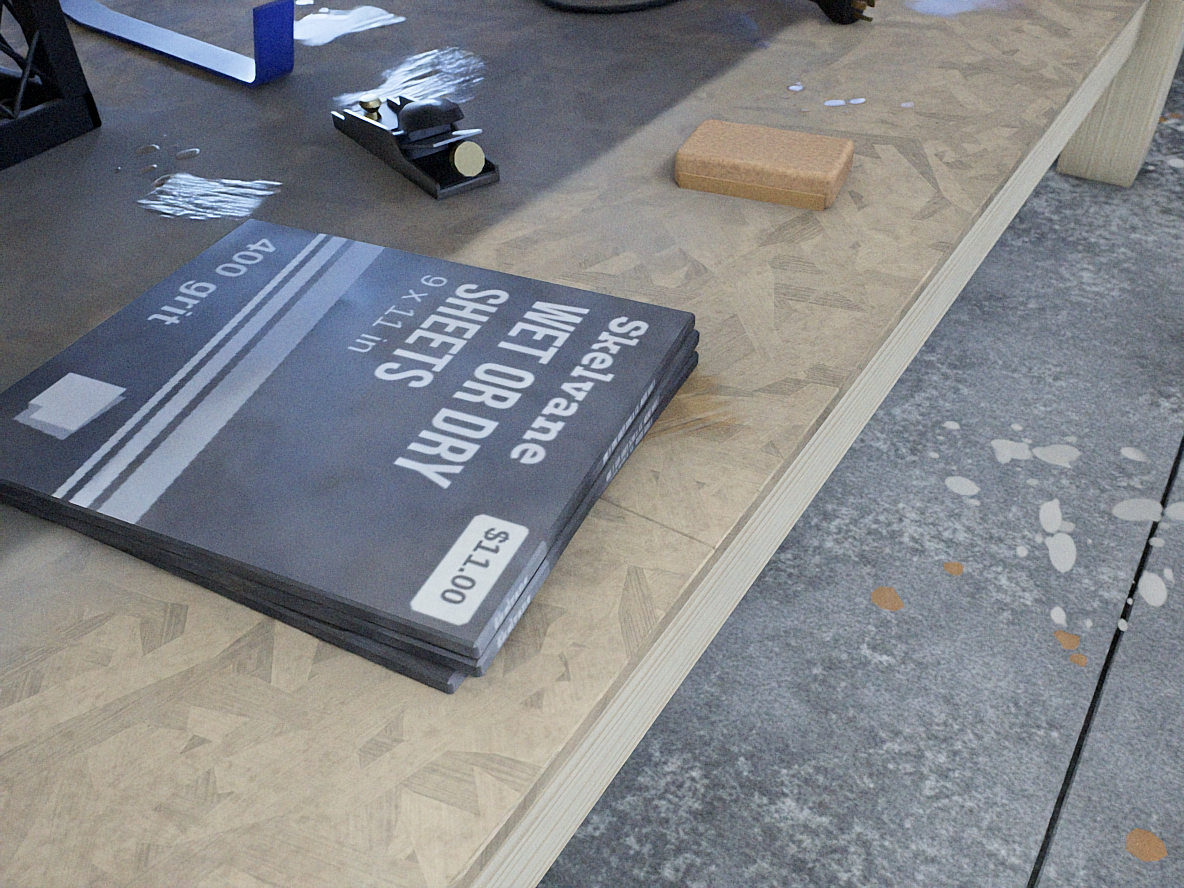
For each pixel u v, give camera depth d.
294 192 0.717
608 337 0.523
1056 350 1.000
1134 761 0.656
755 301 0.596
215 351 0.522
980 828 0.624
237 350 0.522
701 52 0.907
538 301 0.551
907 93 0.825
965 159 0.731
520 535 0.416
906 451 0.891
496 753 0.371
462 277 0.571
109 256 0.654
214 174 0.742
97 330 0.539
